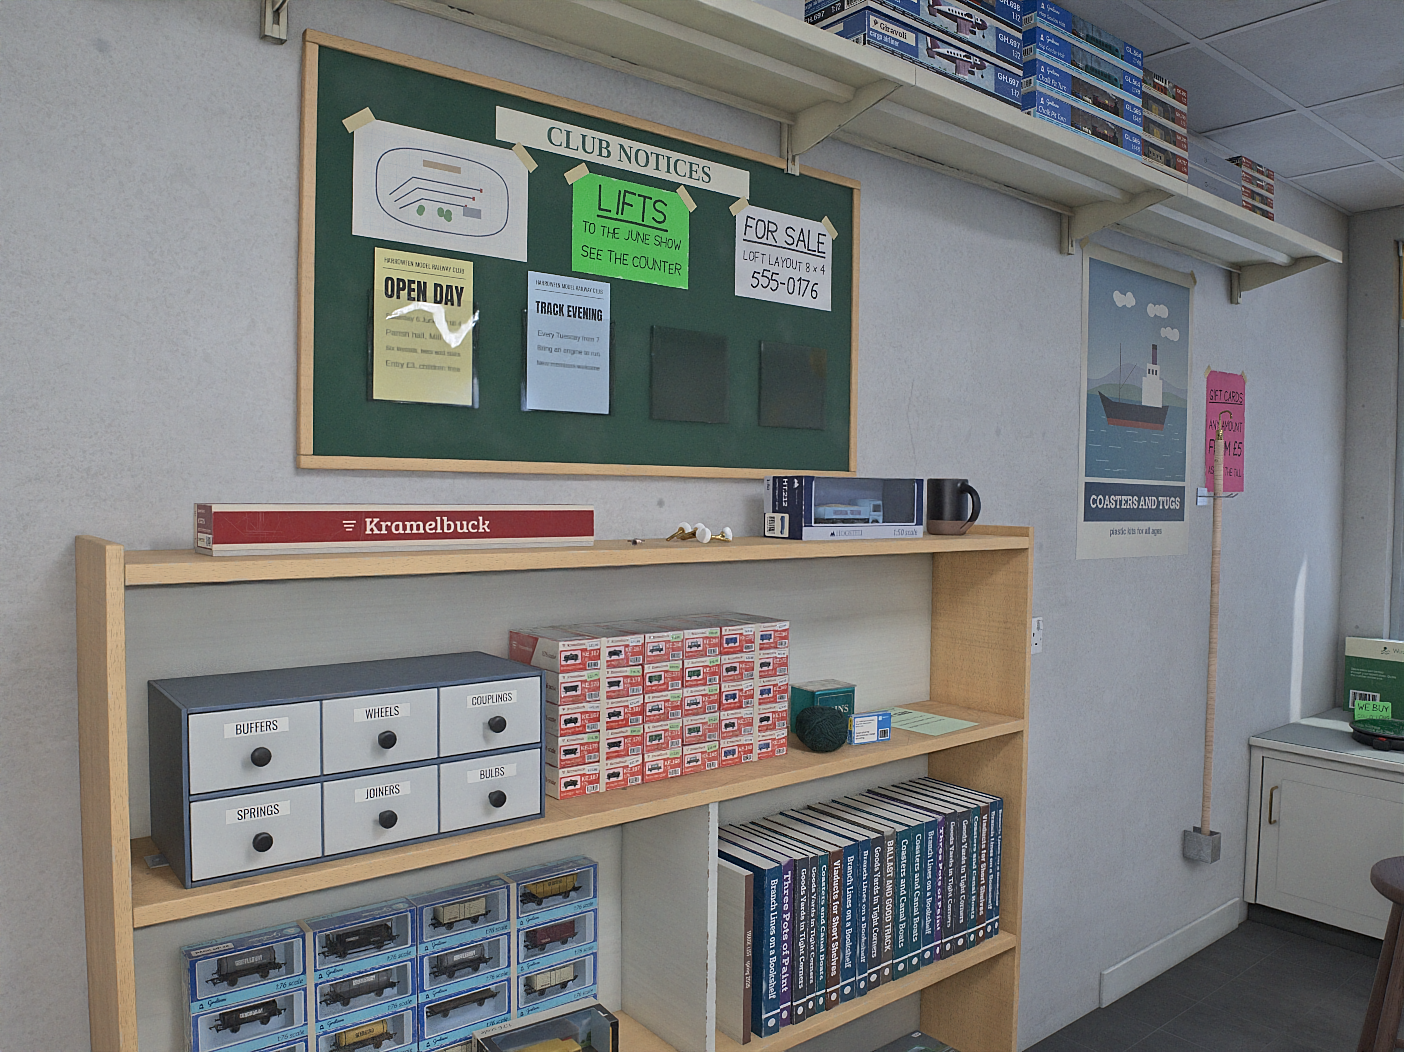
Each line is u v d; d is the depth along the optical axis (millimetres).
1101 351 2602
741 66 1624
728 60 1601
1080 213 2440
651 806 1455
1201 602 2994
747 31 1537
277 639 1355
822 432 1971
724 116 1813
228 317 1313
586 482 1662
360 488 1431
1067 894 2599
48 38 1170
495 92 1521
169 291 1268
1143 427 2746
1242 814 3233
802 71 1673
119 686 1028
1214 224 2569
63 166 1188
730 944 1634
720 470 1809
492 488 1558
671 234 1732
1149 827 2852
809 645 1971
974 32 1763
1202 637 3006
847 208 1993
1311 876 3092
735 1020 1626
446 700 1282
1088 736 2630
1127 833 2776
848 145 2009
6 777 1173
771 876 1634
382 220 1421
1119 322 2653
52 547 1197
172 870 1150
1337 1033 2558
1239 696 3181
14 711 1177
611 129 1651
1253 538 3202
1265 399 3226
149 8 1237
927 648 2192
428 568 1235
